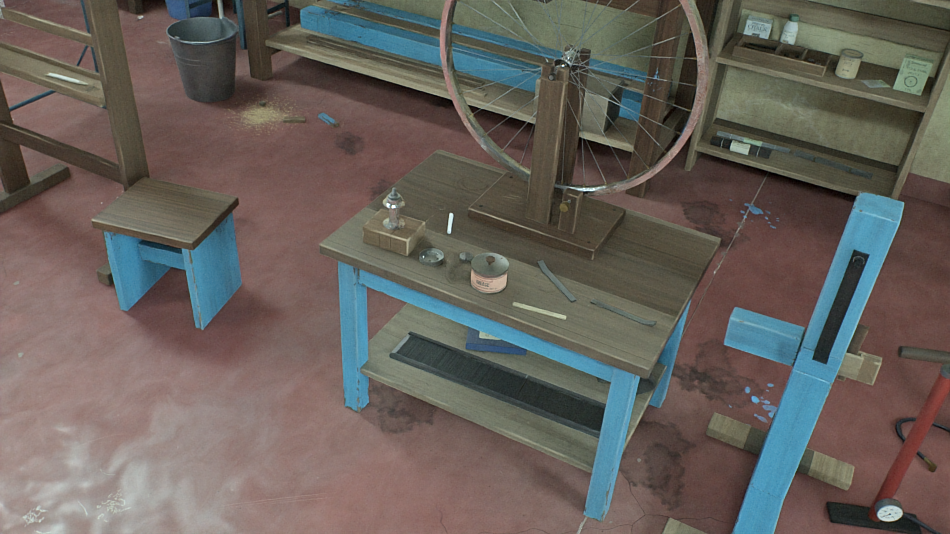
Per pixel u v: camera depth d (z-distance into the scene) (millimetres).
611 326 1842
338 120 3711
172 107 3710
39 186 3096
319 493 2115
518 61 3672
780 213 3323
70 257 2813
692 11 1750
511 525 2075
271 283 2771
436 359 2284
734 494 2196
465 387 2218
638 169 3286
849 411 2467
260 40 3867
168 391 2359
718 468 2262
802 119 3543
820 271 3024
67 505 2040
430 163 2357
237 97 3826
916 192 3476
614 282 1971
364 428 2296
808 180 3328
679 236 2143
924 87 3137
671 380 2523
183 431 2247
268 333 2576
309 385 2412
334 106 3816
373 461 2207
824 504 2188
